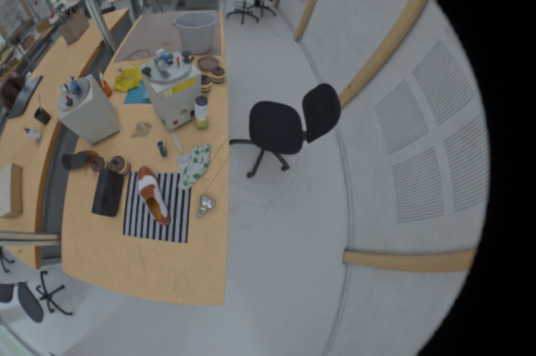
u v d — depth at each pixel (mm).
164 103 658
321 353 881
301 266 1315
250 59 2077
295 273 1298
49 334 873
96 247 699
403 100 686
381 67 839
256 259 1359
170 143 859
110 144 863
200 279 667
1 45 2045
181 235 727
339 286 1201
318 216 1456
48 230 705
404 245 618
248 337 1094
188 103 752
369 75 995
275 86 1924
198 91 715
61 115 578
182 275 672
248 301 1233
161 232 730
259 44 2209
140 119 905
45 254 636
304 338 1022
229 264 1351
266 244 1398
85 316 1105
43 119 716
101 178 655
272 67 2037
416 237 514
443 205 305
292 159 1635
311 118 1002
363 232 1165
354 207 1368
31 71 2267
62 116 575
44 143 723
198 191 787
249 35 2290
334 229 1406
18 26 2561
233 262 1356
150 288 648
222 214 756
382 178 1011
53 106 803
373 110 1084
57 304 1102
